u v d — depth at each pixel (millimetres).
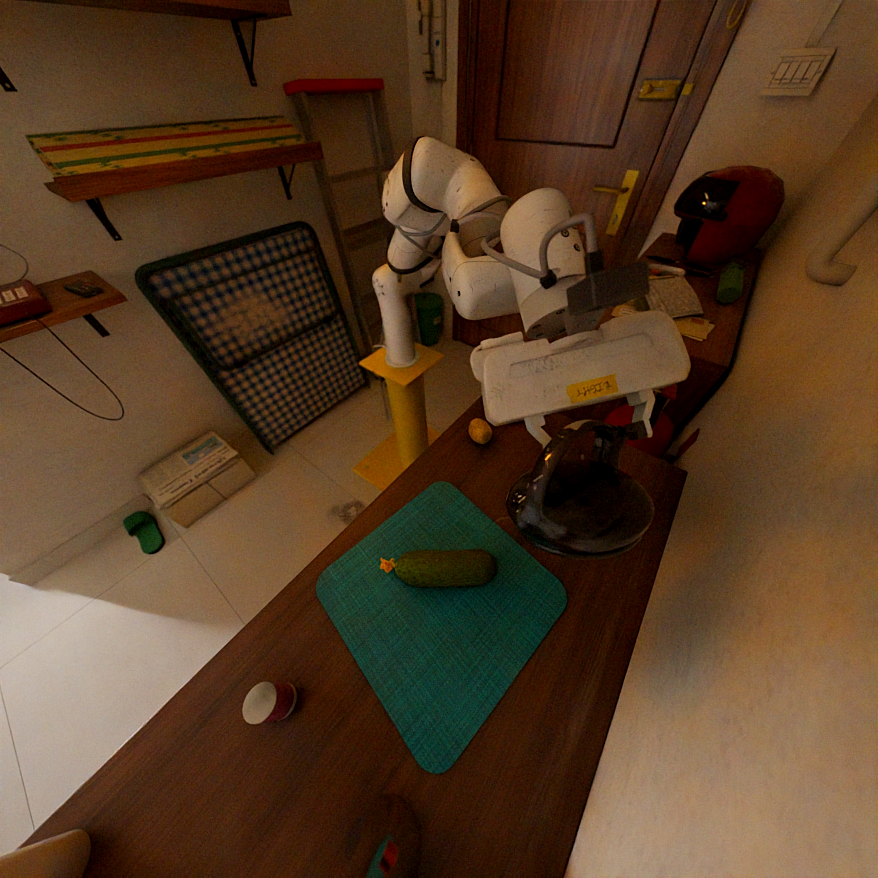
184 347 1259
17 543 1134
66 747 916
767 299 705
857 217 366
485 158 1483
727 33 891
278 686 329
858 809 131
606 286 217
